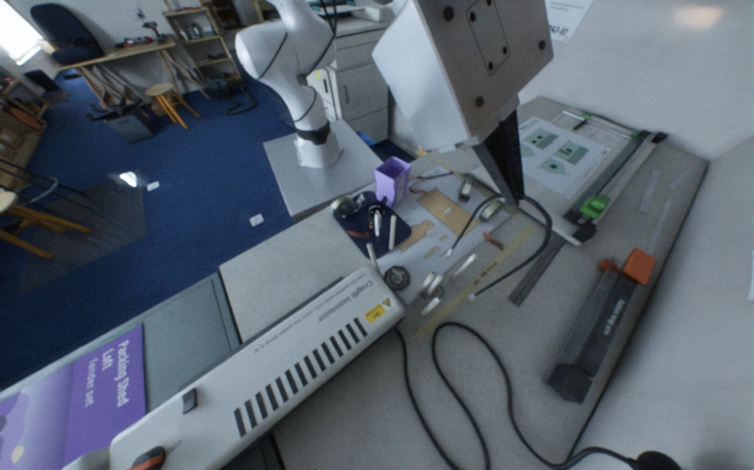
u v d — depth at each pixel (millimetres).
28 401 333
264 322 413
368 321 329
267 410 265
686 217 559
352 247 513
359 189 679
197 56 3096
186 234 1621
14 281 1395
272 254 505
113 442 247
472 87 114
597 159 675
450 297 438
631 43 715
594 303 416
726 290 315
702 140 697
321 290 409
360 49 1416
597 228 535
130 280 1395
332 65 1433
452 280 447
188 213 1750
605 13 726
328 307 342
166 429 252
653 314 391
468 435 311
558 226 518
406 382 349
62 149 2405
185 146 2361
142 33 2632
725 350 255
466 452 300
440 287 448
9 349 1141
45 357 1118
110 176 2071
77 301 1310
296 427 320
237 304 434
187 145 2372
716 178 592
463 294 441
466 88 113
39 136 2576
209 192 1898
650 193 608
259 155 2218
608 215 560
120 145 2416
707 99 648
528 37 129
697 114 678
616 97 815
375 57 129
